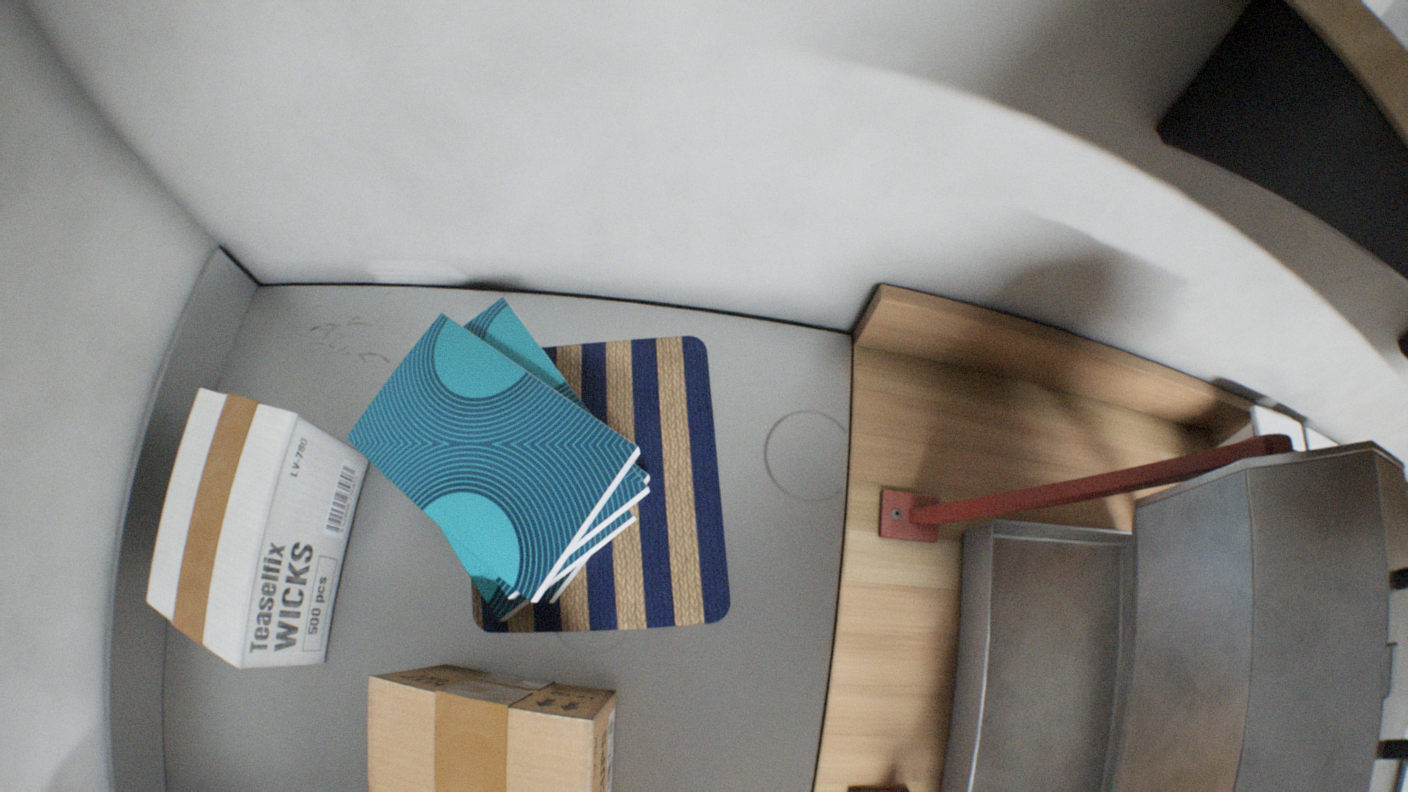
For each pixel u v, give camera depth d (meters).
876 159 0.295
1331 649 0.099
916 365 0.483
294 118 0.260
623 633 0.402
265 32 0.180
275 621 0.305
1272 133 0.109
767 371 0.472
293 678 0.363
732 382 0.467
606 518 0.363
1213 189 0.213
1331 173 0.081
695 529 0.425
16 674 0.126
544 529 0.343
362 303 0.477
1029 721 0.385
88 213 0.201
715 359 0.473
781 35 0.220
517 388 0.371
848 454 0.460
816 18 0.206
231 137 0.261
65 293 0.199
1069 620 0.414
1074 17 0.158
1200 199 0.226
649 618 0.403
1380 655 0.075
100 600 0.265
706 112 0.280
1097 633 0.410
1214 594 0.163
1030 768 0.372
